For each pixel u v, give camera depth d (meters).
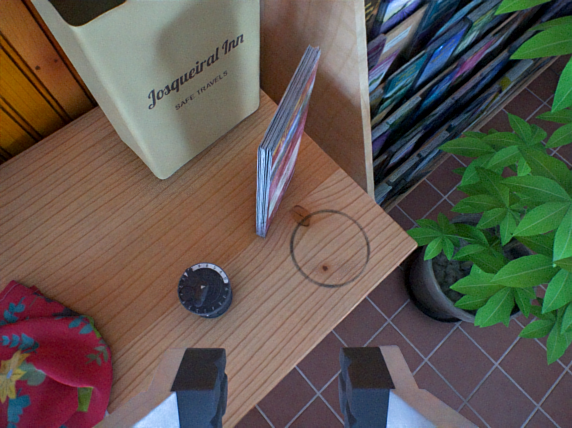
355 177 0.745
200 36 0.353
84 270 0.455
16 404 0.383
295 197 0.503
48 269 0.453
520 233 0.458
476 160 0.766
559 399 1.185
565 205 0.446
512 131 1.501
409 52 0.785
